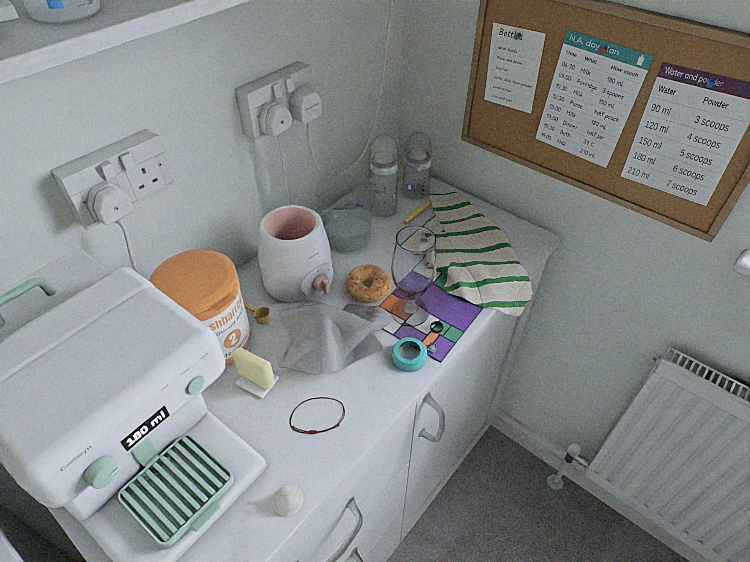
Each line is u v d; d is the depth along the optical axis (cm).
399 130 129.5
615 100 90.2
